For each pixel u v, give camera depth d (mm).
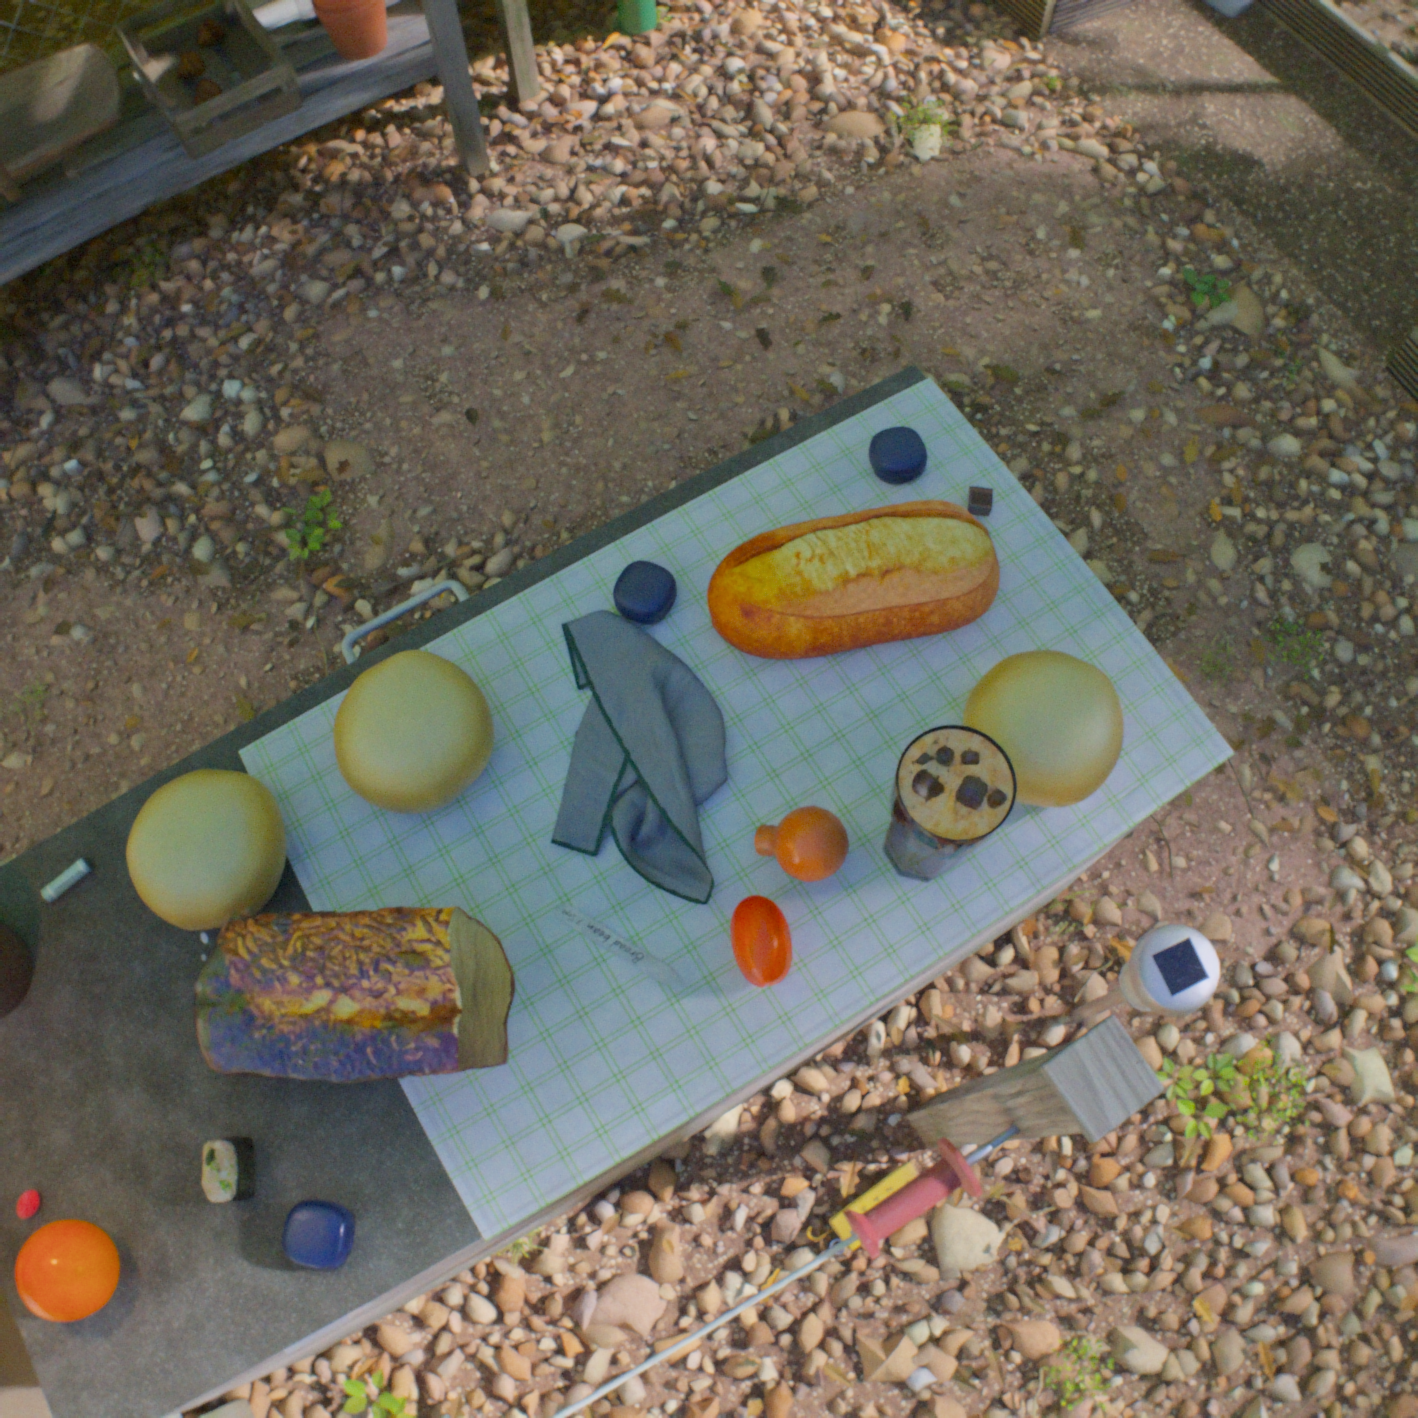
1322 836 1597
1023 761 933
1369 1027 1503
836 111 2138
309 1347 1078
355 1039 829
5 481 1847
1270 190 2071
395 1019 838
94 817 992
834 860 927
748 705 1029
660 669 1017
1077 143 2110
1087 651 1048
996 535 1093
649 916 960
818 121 2148
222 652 1703
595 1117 899
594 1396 916
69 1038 917
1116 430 1851
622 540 1092
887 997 1173
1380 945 1531
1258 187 2073
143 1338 827
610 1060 916
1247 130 2136
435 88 2186
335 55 1889
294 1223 837
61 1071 907
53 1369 816
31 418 1904
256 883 914
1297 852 1585
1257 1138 1432
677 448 1836
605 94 2164
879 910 960
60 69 1758
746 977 914
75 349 1961
